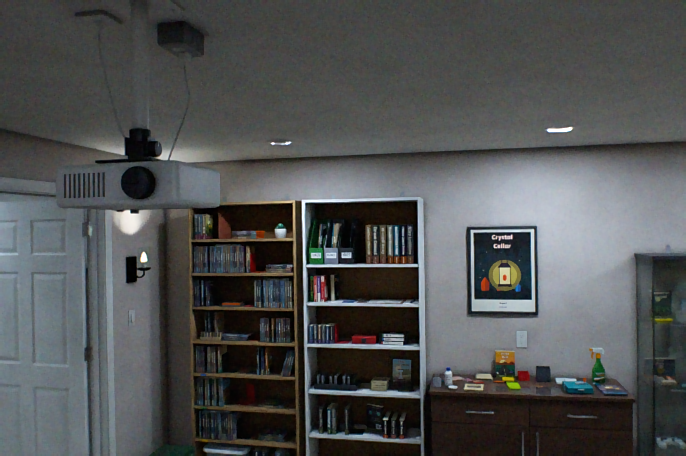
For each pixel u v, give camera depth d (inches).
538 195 150.81
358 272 159.85
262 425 165.70
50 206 145.67
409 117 107.79
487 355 153.42
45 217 146.04
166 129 116.02
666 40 64.09
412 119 109.80
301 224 158.42
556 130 123.72
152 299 165.90
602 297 147.29
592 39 63.70
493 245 152.83
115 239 148.73
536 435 132.28
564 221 149.39
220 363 158.59
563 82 82.83
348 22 57.73
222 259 158.16
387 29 59.94
